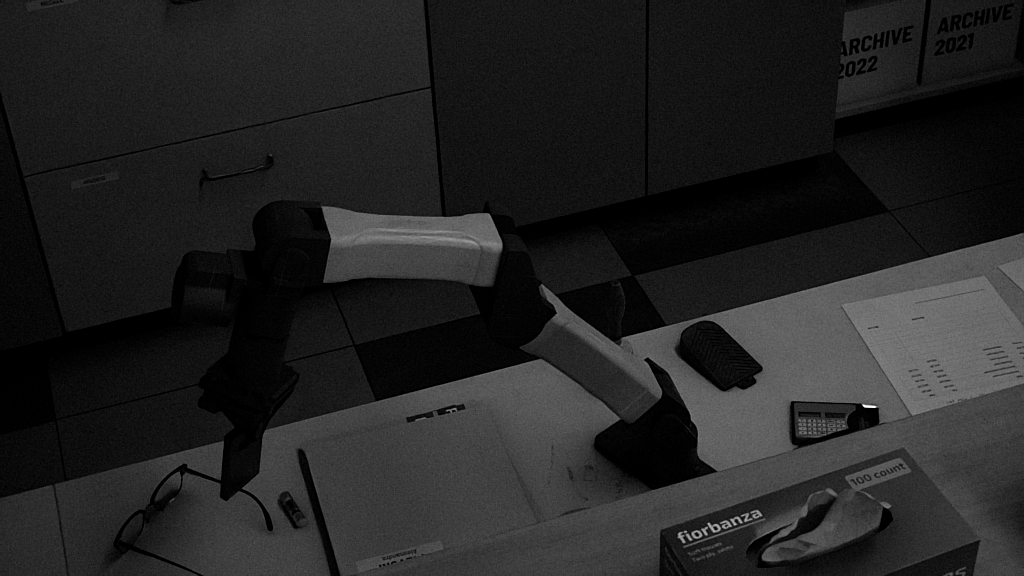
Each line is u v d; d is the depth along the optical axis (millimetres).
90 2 2825
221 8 2914
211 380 1633
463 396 2067
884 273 2222
